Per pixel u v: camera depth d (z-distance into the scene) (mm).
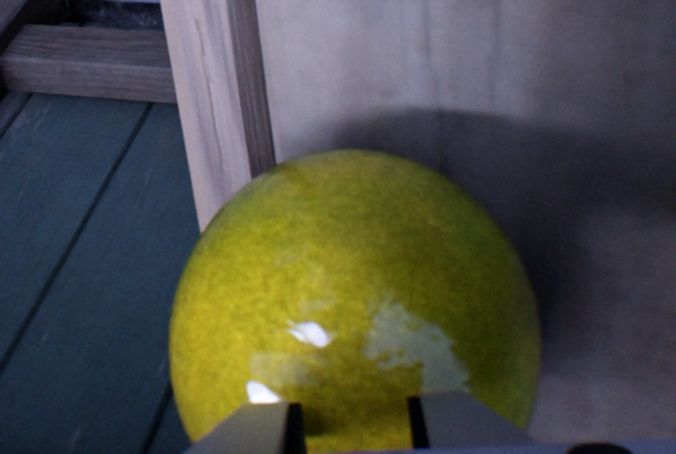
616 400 251
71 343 937
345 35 227
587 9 206
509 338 194
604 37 208
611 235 229
